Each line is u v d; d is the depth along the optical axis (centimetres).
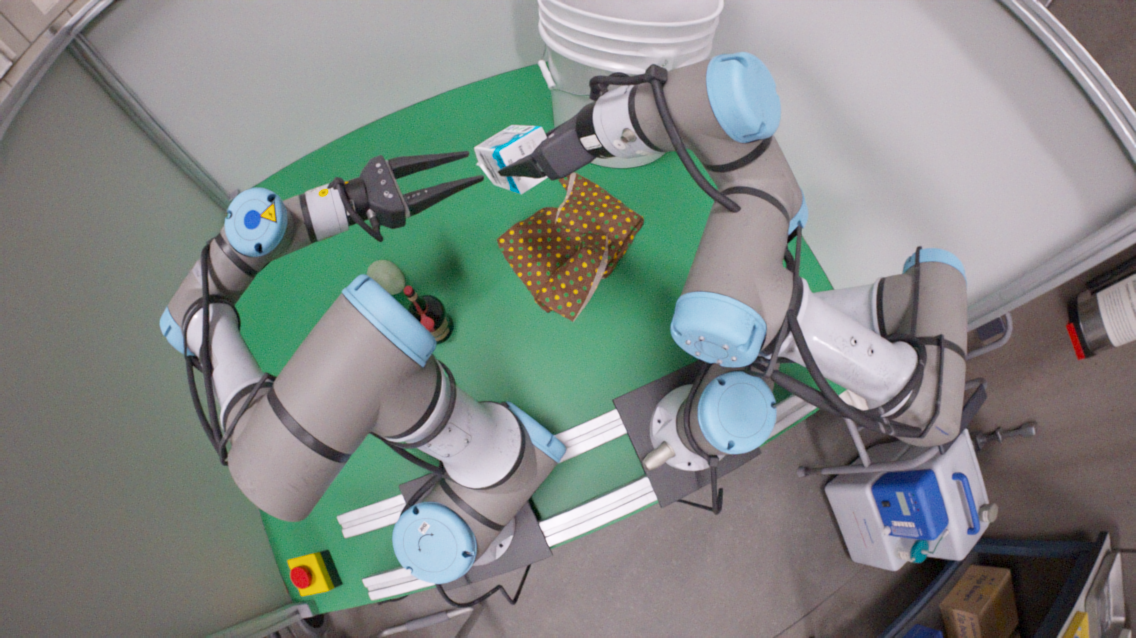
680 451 54.8
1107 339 33.6
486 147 47.5
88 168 31.3
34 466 16.3
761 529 124.8
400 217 45.0
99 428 29.0
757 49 62.8
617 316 72.2
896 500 84.6
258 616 44.3
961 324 24.8
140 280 44.9
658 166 82.1
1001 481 81.0
